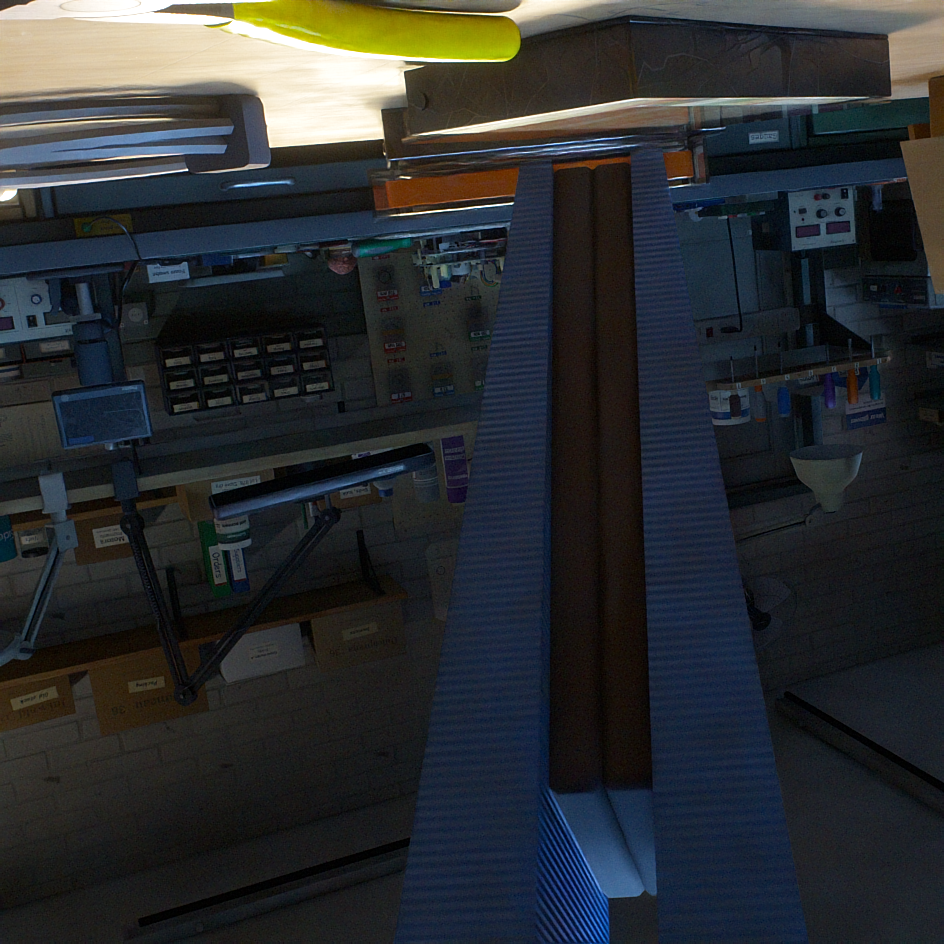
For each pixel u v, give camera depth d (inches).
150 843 167.12
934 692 197.30
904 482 210.14
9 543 88.81
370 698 176.86
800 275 196.07
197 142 11.82
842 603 208.47
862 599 210.06
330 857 165.18
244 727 170.10
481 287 173.92
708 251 193.17
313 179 72.79
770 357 118.38
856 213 198.74
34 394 153.54
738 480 200.70
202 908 150.82
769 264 197.40
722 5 9.50
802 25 11.25
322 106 14.13
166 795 167.18
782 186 84.10
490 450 2.05
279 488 83.65
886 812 161.95
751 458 201.12
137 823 166.13
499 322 2.22
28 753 159.27
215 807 170.04
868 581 210.10
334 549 171.85
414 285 169.99
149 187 69.23
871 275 196.82
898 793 166.55
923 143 19.02
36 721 149.90
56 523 88.12
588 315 2.25
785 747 183.51
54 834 161.87
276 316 164.16
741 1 9.40
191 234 69.18
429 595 178.47
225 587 155.12
